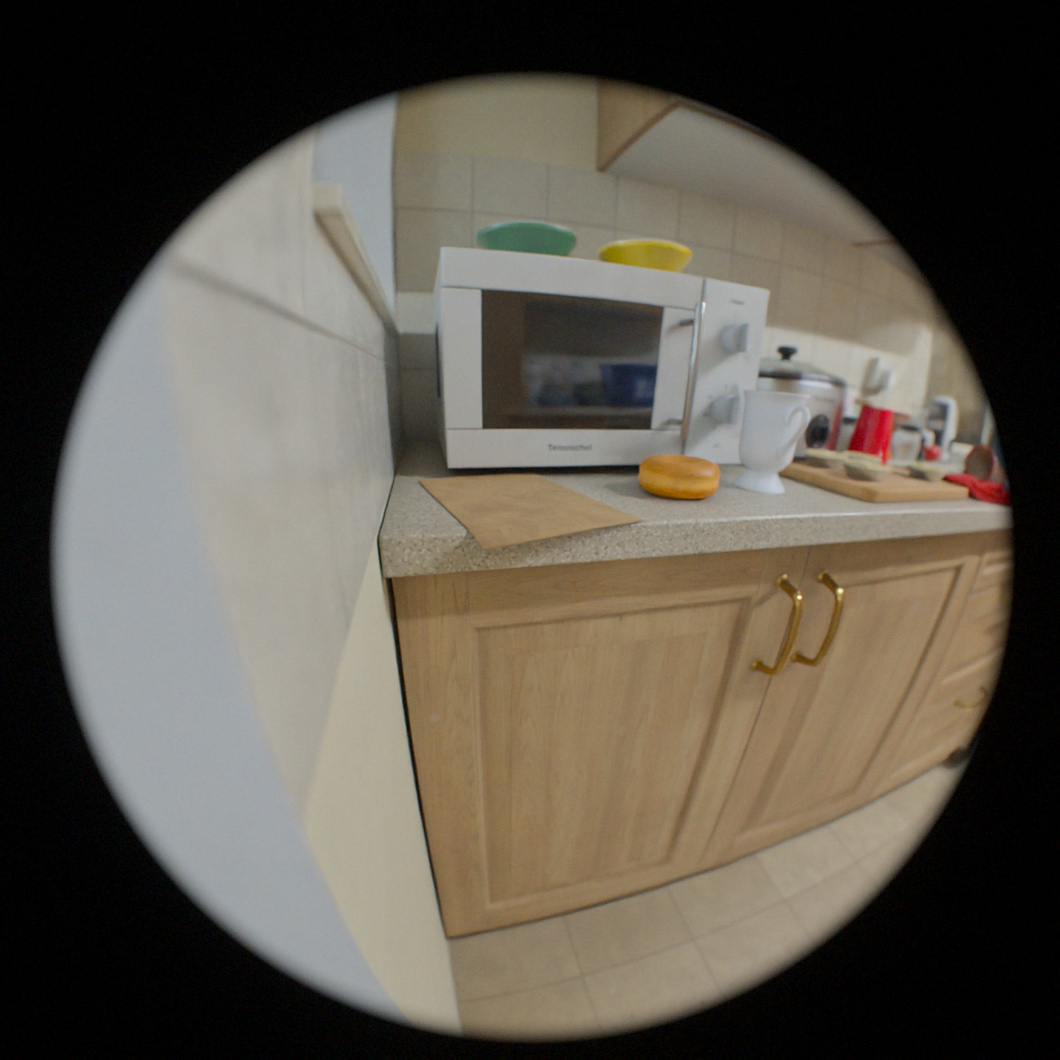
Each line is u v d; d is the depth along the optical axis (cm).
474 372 49.0
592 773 56.2
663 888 87.5
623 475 58.7
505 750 50.8
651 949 75.2
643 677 51.4
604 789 58.3
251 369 10.0
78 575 7.0
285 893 12.0
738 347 53.3
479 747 49.8
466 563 36.1
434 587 39.8
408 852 35.2
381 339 46.5
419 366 83.1
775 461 50.2
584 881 69.1
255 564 10.0
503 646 44.9
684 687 53.9
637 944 76.4
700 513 42.2
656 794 62.1
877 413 75.2
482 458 53.2
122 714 8.4
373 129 56.3
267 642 10.4
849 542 51.6
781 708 61.5
